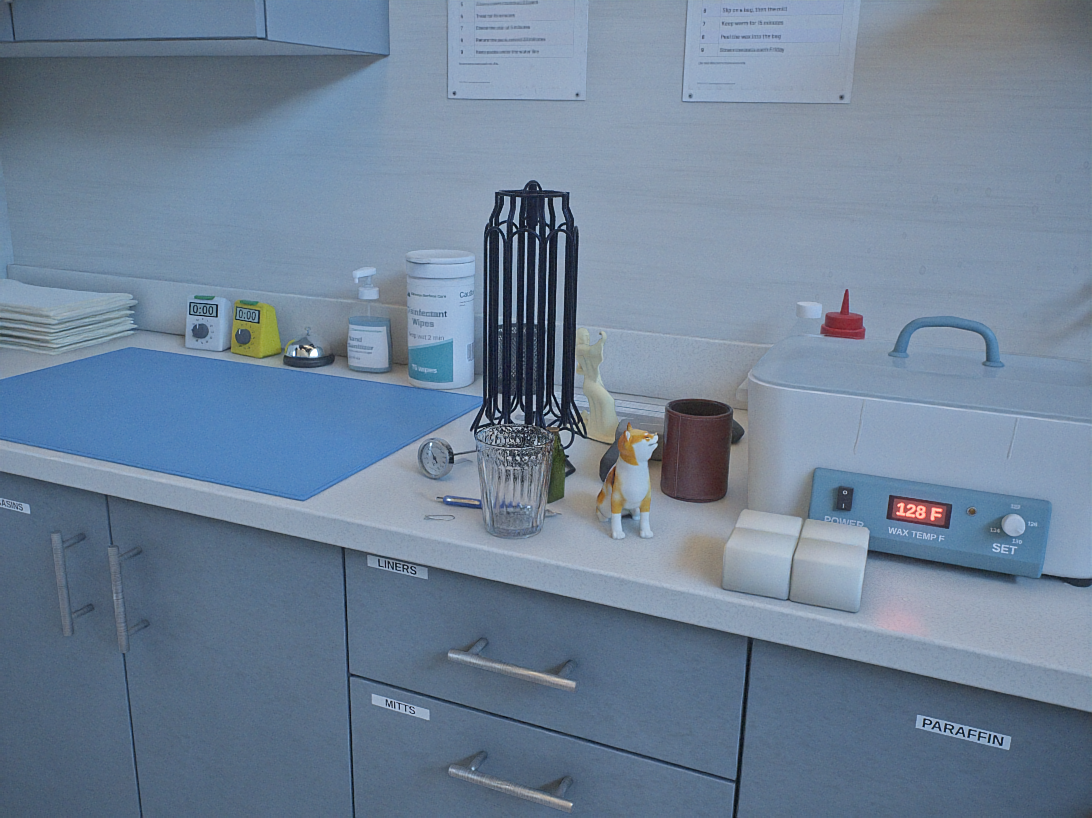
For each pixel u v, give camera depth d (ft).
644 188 4.774
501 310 5.254
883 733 2.880
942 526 2.998
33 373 5.107
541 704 3.356
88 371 5.169
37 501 4.163
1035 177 4.091
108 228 6.244
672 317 4.878
